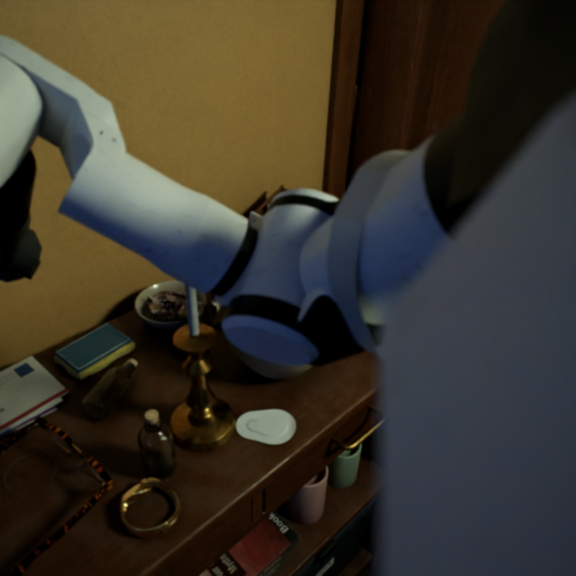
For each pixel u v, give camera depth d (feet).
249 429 2.363
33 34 2.157
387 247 0.998
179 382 2.587
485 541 0.210
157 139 2.775
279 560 3.124
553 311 0.254
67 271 2.750
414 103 3.459
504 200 0.351
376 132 3.723
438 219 0.878
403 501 0.261
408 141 3.606
